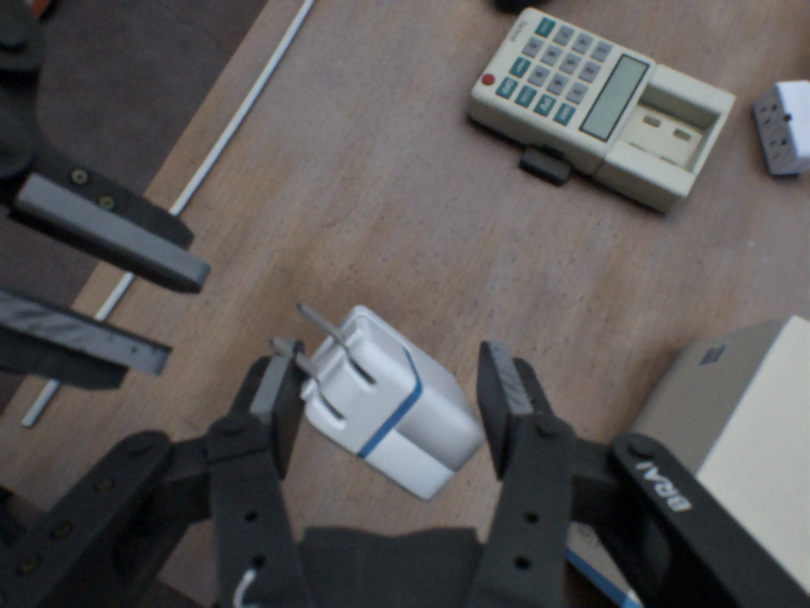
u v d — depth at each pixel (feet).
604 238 1.396
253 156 1.532
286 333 1.375
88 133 4.949
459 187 1.464
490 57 1.580
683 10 1.585
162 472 0.335
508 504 0.279
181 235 0.358
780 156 1.370
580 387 1.291
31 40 0.286
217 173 1.523
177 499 0.345
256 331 1.382
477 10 1.631
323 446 1.289
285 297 1.404
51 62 5.212
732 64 1.522
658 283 1.353
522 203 1.439
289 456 0.431
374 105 1.556
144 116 4.967
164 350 0.340
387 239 1.433
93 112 5.013
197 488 0.347
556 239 1.404
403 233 1.435
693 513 0.294
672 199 1.326
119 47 5.215
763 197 1.402
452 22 1.624
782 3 1.571
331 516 1.242
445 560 0.268
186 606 3.757
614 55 1.403
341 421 0.422
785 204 1.393
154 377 1.363
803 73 1.500
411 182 1.477
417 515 1.231
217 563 0.244
